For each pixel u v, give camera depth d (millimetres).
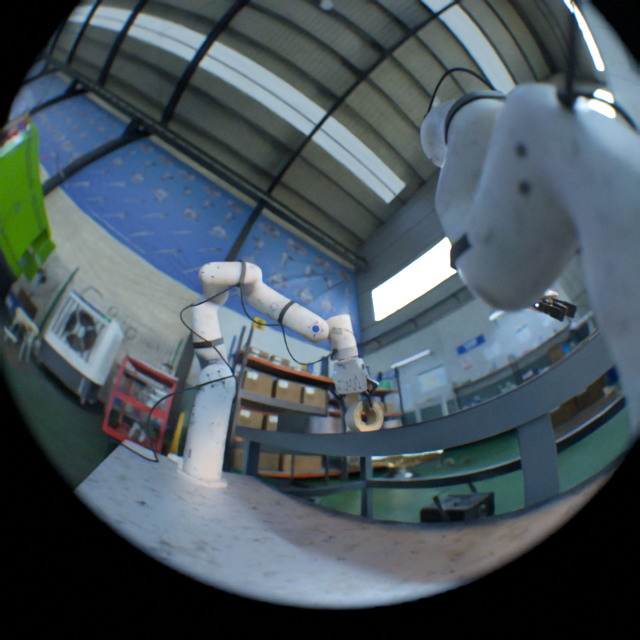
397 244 8632
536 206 80
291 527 113
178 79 5398
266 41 5228
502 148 92
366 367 611
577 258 2827
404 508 605
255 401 1069
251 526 95
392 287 7712
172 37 4031
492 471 342
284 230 8265
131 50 3514
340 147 8158
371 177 9007
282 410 1264
